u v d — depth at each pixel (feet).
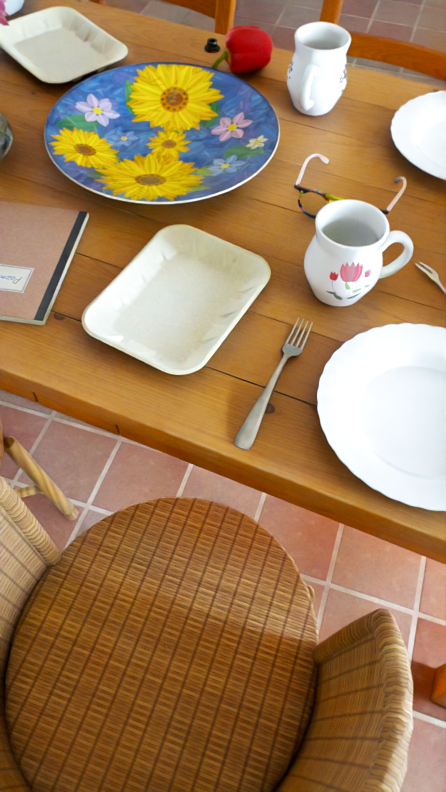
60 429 5.213
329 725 2.477
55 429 5.211
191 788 2.611
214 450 2.269
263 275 2.673
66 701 2.783
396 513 2.143
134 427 2.379
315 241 2.489
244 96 3.305
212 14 4.969
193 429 2.312
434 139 3.320
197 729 2.736
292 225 2.949
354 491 2.186
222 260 2.768
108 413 2.374
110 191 2.846
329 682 2.670
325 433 2.216
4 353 2.489
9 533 2.757
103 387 2.408
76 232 2.845
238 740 2.712
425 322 2.629
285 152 3.260
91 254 2.811
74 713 2.758
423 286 2.745
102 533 3.211
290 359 2.505
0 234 2.825
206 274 2.753
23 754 2.662
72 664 2.869
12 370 2.444
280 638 2.947
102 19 3.971
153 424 2.320
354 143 3.315
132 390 2.404
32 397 2.925
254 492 4.931
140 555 3.158
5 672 2.897
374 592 4.513
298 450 2.272
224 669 2.874
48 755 2.664
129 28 3.919
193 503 3.313
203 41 3.855
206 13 5.000
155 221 2.943
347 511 2.212
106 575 3.098
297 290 2.716
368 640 2.371
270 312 2.642
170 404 2.372
